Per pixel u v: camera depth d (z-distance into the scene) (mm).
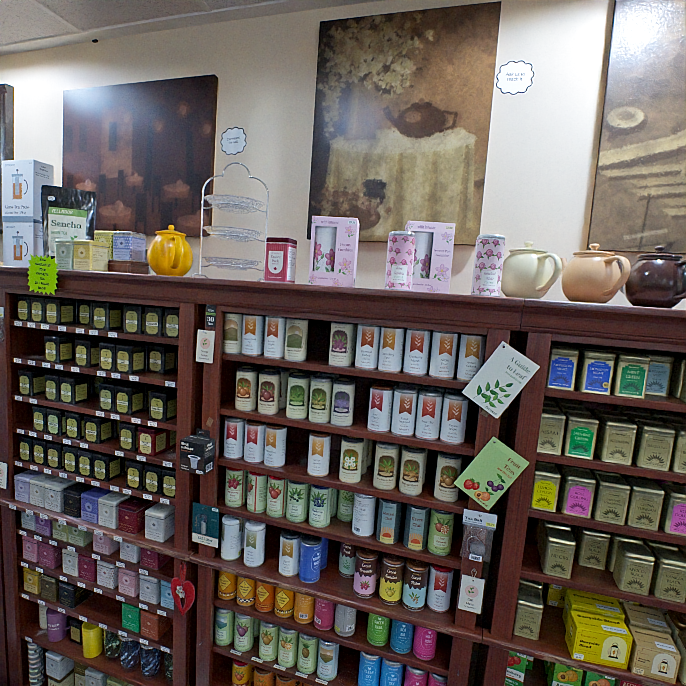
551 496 1155
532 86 1332
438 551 1263
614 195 1261
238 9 1535
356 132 1468
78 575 1709
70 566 1715
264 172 1620
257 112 1607
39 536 1730
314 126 1509
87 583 1682
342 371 1285
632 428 1084
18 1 1559
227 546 1448
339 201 1507
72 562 1709
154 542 1524
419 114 1402
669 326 998
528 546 1307
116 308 1580
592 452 1116
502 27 1341
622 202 1257
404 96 1411
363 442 1334
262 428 1419
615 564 1171
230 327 1399
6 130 1932
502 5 1335
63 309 1626
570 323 1060
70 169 1841
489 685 1216
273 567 1436
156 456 1539
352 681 1419
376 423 1281
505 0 1331
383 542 1308
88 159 1808
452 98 1368
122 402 1556
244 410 1412
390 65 1415
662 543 1167
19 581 1837
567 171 1325
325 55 1475
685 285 1048
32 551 1773
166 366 1597
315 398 1333
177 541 1495
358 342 1286
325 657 1406
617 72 1230
